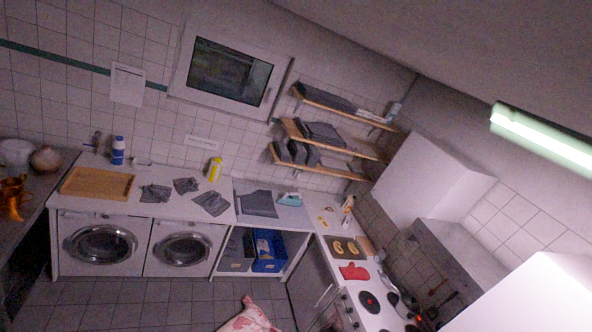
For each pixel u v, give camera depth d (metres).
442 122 2.229
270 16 1.951
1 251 1.350
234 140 2.464
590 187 1.386
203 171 2.573
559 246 1.448
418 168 1.959
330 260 2.241
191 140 2.350
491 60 0.331
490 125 1.884
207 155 2.483
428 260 2.108
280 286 2.899
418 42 0.475
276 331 2.388
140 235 2.108
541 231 1.527
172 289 2.418
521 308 1.116
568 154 0.789
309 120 2.542
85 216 1.877
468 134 2.013
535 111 0.748
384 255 2.386
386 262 2.474
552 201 1.509
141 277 2.399
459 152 2.035
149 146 2.290
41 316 1.900
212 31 1.973
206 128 2.327
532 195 1.596
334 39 2.163
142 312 2.170
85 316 2.000
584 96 0.289
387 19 0.389
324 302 2.245
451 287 1.899
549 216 1.508
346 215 2.938
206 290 2.536
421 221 1.723
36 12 1.622
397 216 2.047
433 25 0.290
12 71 1.756
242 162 2.626
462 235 1.781
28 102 1.880
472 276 1.403
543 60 0.228
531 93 0.448
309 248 2.617
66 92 1.904
